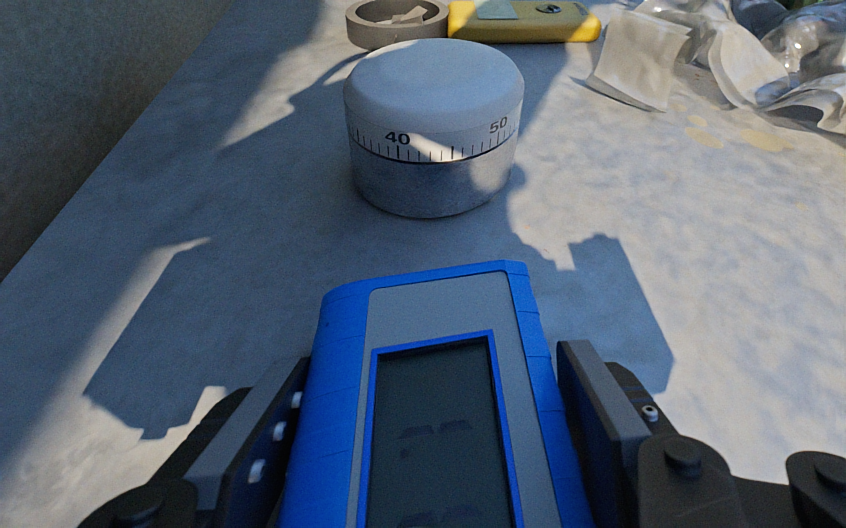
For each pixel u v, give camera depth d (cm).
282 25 29.7
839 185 17.6
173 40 41.2
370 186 14.4
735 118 21.9
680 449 6.0
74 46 27.5
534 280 12.7
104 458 8.5
